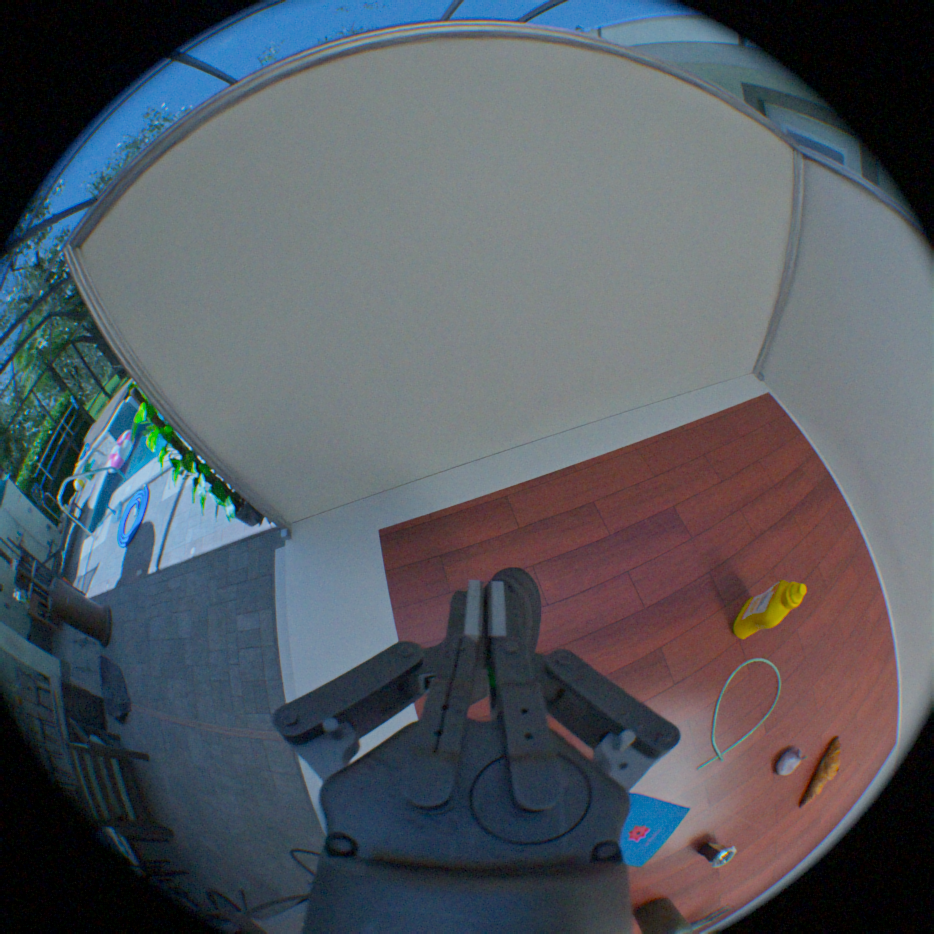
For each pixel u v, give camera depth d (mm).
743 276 406
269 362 372
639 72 101
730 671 333
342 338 386
